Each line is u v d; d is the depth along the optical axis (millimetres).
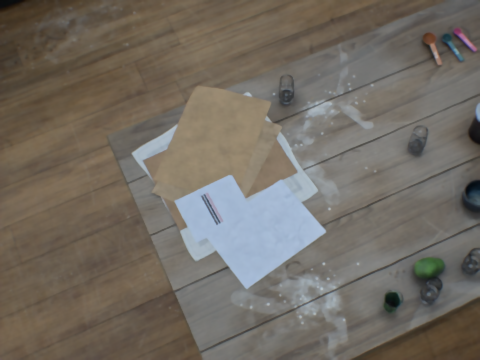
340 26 3361
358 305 1919
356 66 2273
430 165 2104
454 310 1914
